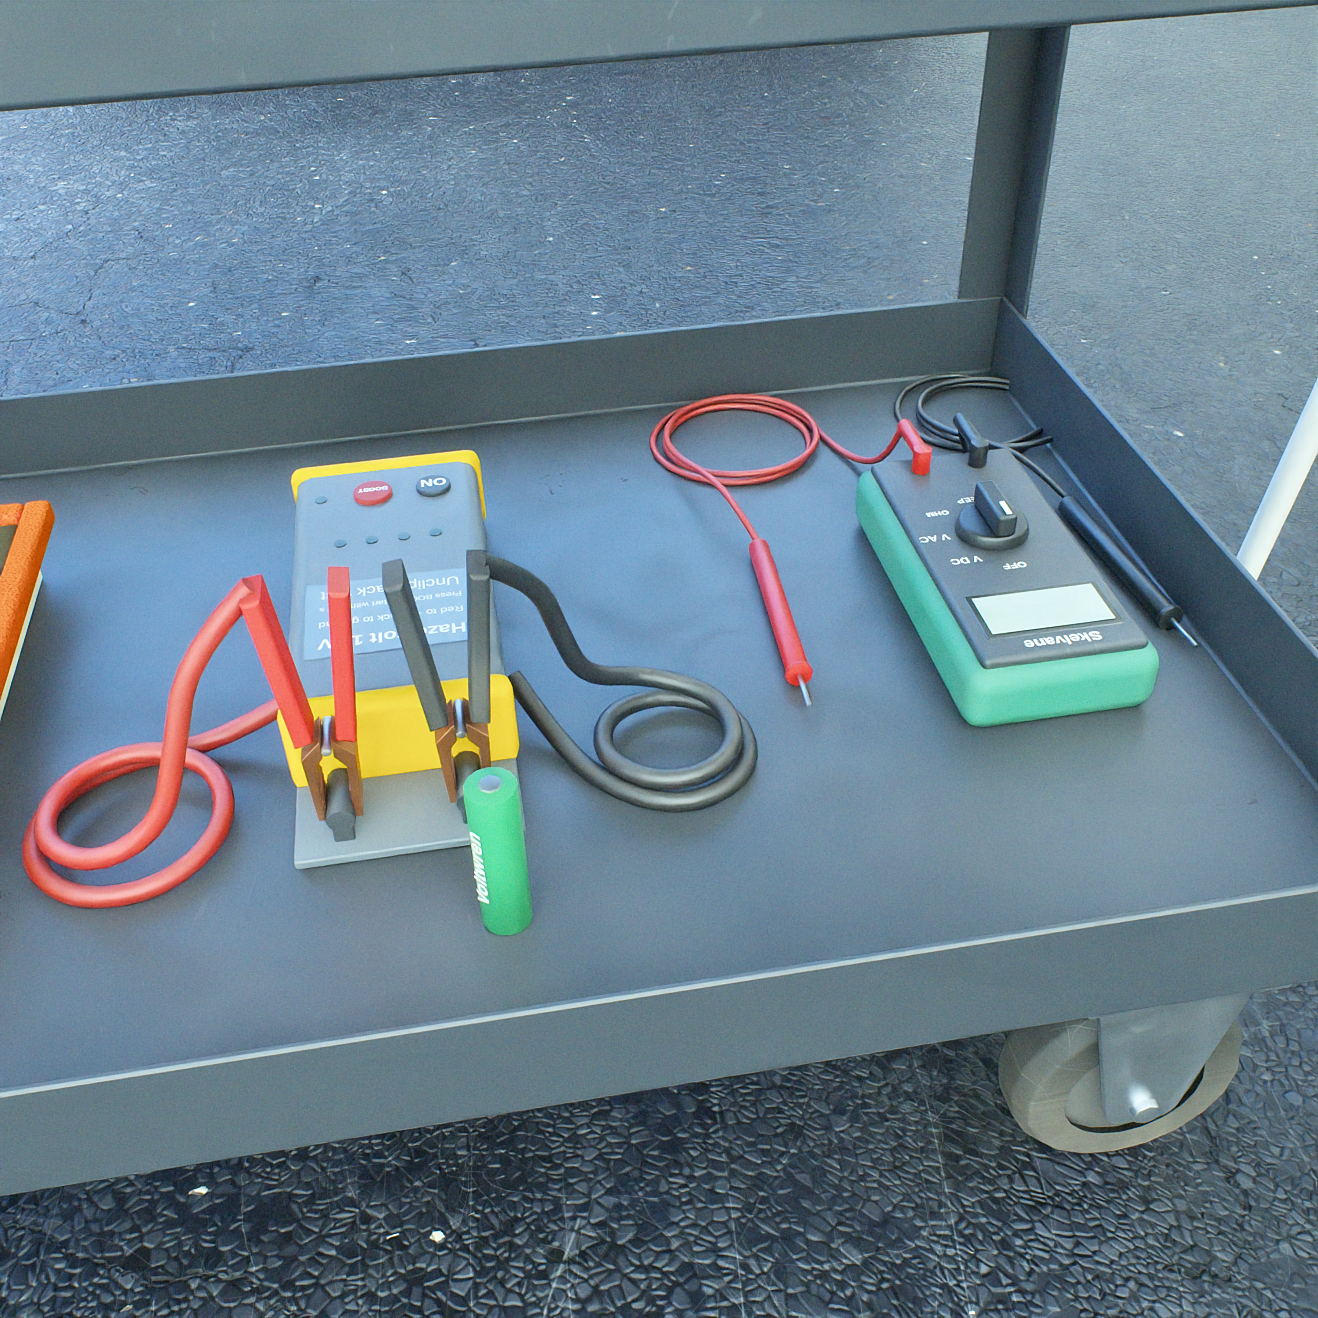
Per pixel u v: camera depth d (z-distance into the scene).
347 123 1.713
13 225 1.482
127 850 0.488
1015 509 0.613
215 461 0.747
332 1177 0.603
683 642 0.613
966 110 1.681
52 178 1.591
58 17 0.228
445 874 0.510
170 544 0.686
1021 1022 0.451
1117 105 1.679
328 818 0.507
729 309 1.268
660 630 0.620
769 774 0.546
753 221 1.429
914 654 0.601
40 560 0.628
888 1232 0.576
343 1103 0.418
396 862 0.515
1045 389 0.732
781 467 0.713
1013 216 0.749
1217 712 0.566
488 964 0.477
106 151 1.658
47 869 0.507
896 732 0.563
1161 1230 0.573
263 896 0.504
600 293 1.303
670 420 0.754
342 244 1.414
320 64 0.239
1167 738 0.555
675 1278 0.563
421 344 1.231
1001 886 0.497
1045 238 1.373
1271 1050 0.639
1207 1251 0.566
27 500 0.722
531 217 1.456
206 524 0.699
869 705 0.576
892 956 0.419
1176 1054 0.542
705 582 0.647
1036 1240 0.571
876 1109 0.621
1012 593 0.576
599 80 1.818
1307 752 0.536
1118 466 0.661
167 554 0.679
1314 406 0.747
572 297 1.298
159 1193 0.600
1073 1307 0.550
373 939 0.487
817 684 0.588
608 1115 0.623
